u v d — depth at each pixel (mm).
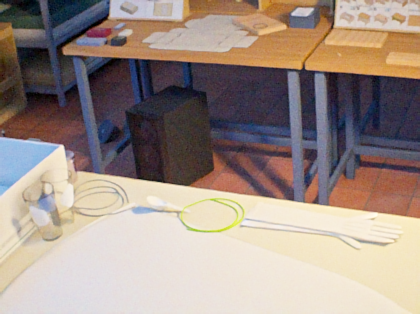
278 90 4925
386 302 1603
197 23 3592
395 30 3208
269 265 1779
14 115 5002
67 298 1735
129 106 4930
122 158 4263
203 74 5316
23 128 4789
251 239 1892
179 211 2048
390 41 3129
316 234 1882
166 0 3671
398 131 4230
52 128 4740
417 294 1627
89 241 1947
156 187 2179
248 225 1941
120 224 2010
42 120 4873
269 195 3739
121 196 2152
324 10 3605
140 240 1930
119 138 4504
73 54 3472
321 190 3302
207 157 3950
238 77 5202
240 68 5353
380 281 1684
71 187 1994
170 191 2150
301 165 3295
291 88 3120
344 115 4045
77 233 1985
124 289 1748
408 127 4261
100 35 3550
